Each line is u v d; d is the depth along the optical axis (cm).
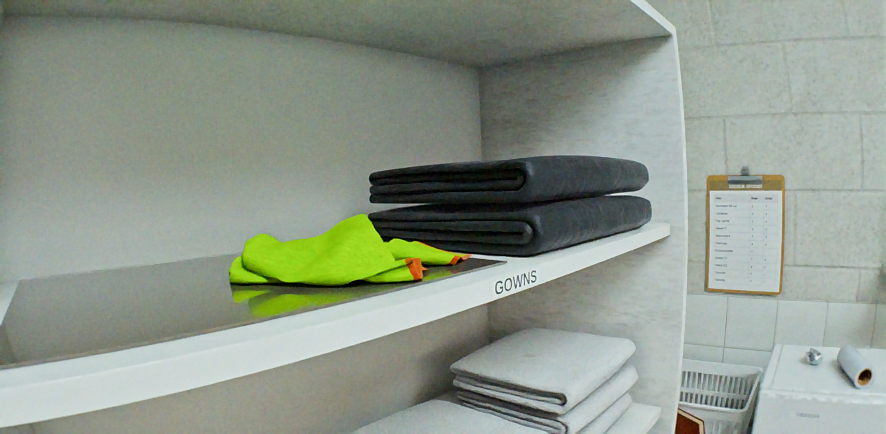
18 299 22.6
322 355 60.3
